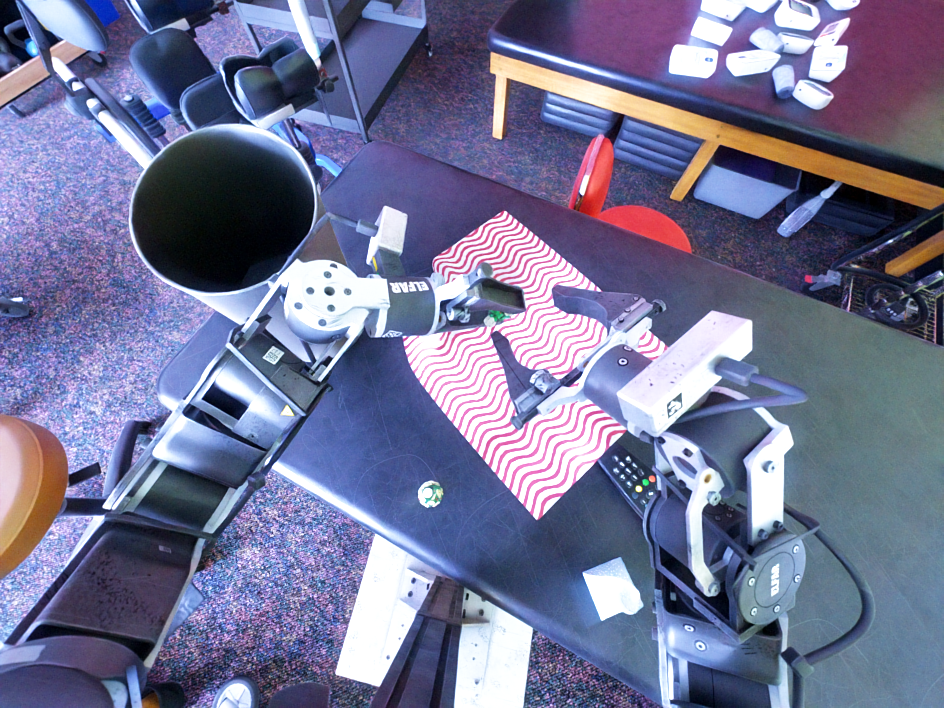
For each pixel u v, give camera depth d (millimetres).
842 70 1438
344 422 616
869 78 1418
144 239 411
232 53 2303
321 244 433
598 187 957
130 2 961
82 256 1683
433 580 712
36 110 2087
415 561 778
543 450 597
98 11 2356
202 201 508
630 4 1627
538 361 659
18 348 1500
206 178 501
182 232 484
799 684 235
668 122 1523
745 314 699
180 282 420
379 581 772
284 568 1191
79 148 1964
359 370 653
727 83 1406
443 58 2283
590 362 296
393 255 336
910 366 657
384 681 295
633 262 747
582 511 562
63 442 1350
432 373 649
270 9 1437
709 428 233
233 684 1057
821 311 704
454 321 400
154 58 968
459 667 707
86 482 1295
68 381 1444
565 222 789
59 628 195
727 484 227
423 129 2025
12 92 1950
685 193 1760
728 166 1884
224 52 2307
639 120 1722
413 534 552
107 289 1612
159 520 308
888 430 611
